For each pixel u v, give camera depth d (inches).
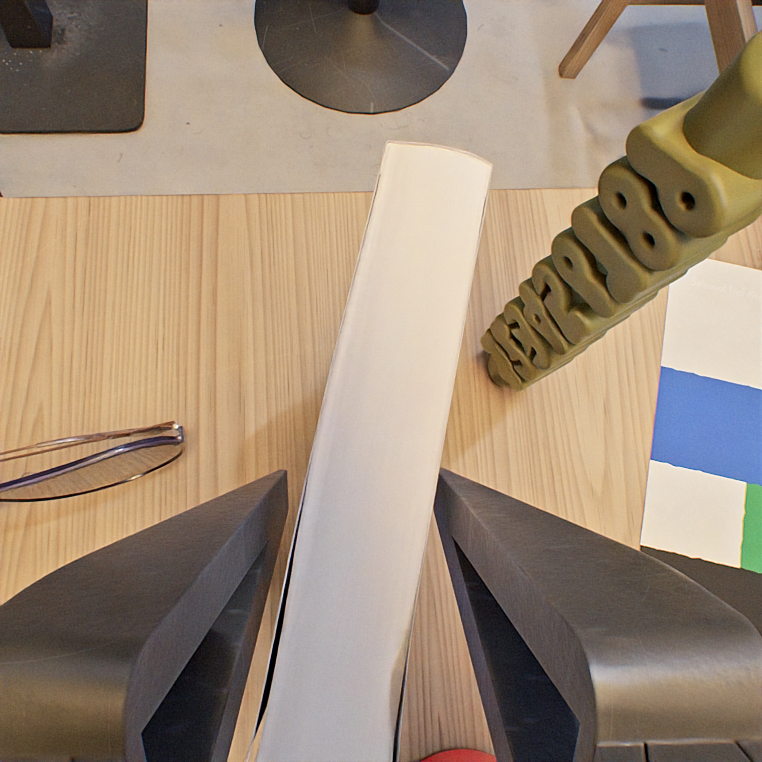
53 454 12.03
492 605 4.57
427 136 48.53
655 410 13.07
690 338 13.48
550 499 12.48
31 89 46.59
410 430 5.09
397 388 5.17
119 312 12.78
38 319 12.63
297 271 13.25
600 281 7.55
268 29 49.21
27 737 2.56
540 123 49.50
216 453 12.25
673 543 12.41
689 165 5.46
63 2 48.54
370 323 5.29
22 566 11.53
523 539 3.86
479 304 13.36
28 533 11.67
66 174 45.73
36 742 2.57
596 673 2.65
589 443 12.80
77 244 13.06
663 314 13.60
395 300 5.35
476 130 48.95
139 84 47.30
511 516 4.27
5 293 12.71
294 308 13.06
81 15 48.38
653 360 13.33
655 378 13.23
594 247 7.22
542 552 3.66
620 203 6.54
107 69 47.42
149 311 12.83
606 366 13.22
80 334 12.62
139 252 13.11
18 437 12.06
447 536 5.20
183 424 12.34
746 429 13.08
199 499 12.02
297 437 12.43
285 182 46.77
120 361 12.54
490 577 4.04
